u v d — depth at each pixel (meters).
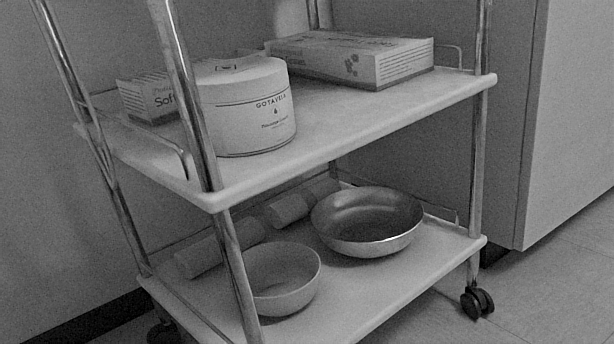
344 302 0.678
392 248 0.723
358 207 0.861
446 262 0.733
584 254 0.964
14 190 0.740
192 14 0.814
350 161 1.151
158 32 0.352
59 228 0.801
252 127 0.468
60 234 0.805
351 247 0.717
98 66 0.753
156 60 0.804
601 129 0.896
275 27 0.918
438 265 0.728
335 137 0.503
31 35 0.686
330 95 0.635
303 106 0.606
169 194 0.902
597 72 0.807
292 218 0.855
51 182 0.769
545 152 0.791
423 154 0.953
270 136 0.480
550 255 0.973
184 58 0.363
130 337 0.894
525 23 0.686
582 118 0.832
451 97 0.592
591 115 0.849
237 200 0.429
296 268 0.725
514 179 0.812
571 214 0.946
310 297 0.650
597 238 1.005
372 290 0.694
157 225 0.908
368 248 0.712
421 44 0.653
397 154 1.012
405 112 0.550
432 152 0.932
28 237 0.776
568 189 0.897
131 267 0.905
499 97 0.768
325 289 0.707
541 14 0.665
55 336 0.851
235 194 0.426
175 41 0.355
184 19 0.809
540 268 0.941
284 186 1.065
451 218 0.968
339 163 1.144
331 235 0.814
